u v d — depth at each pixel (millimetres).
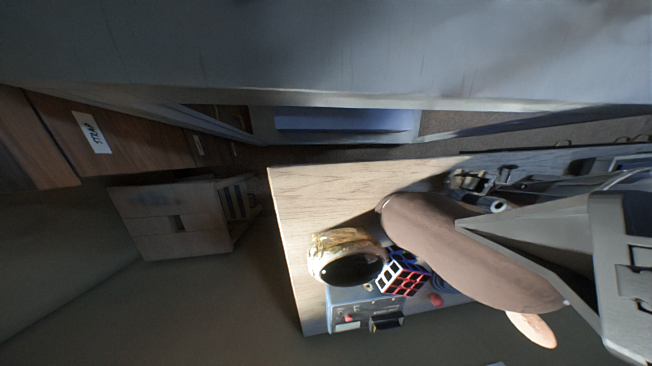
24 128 147
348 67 147
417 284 200
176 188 461
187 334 306
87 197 456
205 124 317
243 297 382
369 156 995
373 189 209
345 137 789
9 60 113
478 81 170
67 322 343
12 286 328
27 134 148
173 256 529
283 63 138
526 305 83
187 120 267
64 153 174
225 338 296
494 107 221
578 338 268
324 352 267
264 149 884
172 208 478
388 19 140
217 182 533
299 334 296
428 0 140
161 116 223
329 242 175
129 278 467
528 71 176
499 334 280
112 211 509
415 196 168
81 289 421
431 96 169
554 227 66
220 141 506
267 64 137
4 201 331
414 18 143
